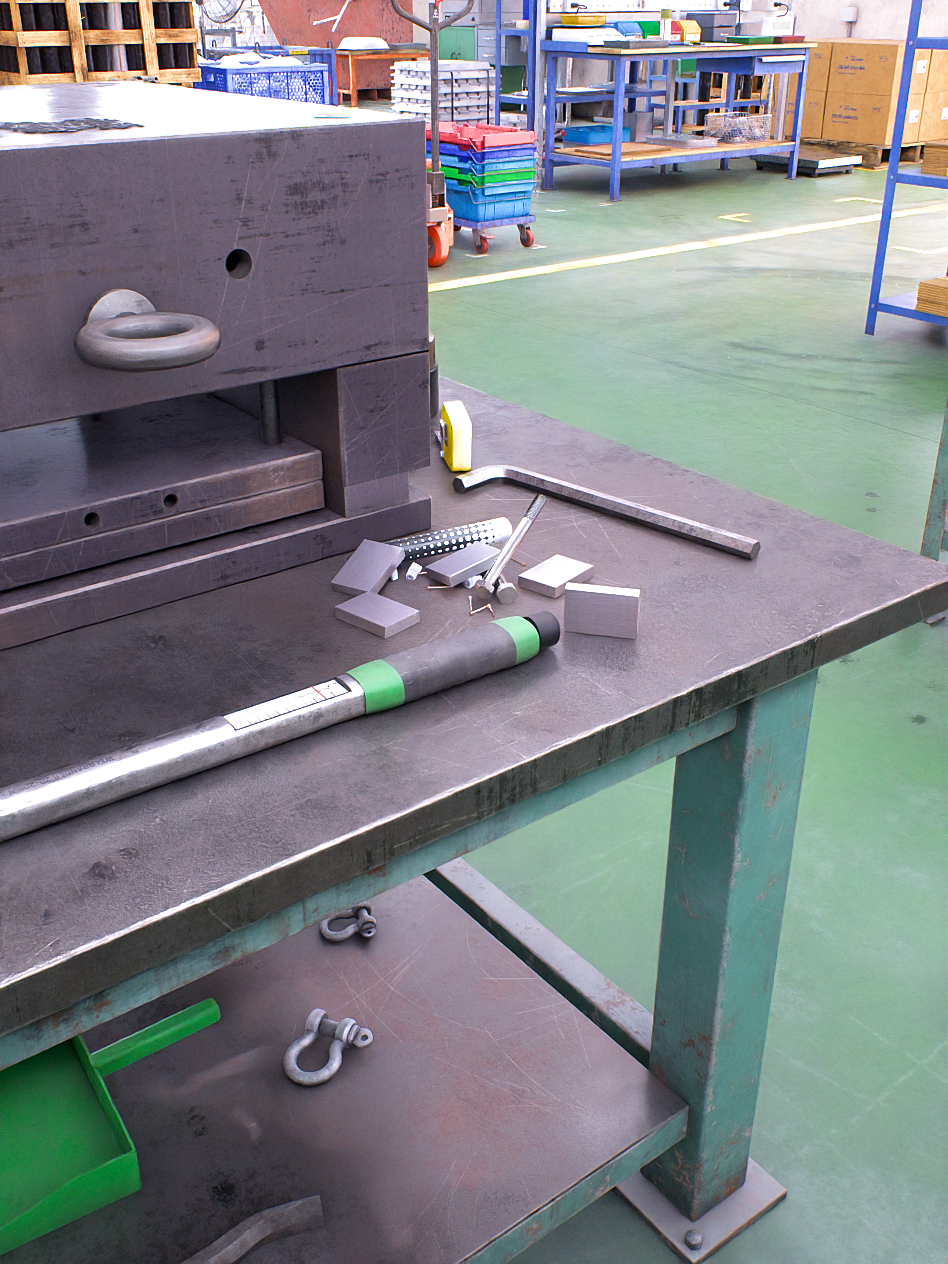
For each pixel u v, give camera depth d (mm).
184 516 925
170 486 910
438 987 1351
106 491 898
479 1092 1222
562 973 1377
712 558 996
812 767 2032
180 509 921
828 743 2097
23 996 579
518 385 3987
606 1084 1231
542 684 815
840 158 8425
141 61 6149
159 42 6145
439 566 954
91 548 889
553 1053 1267
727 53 7561
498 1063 1255
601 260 5821
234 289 862
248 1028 1297
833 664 2342
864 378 4063
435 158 5352
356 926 1418
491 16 12451
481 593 926
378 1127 1185
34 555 865
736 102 8763
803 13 10116
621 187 7965
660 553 1005
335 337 925
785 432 3567
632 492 1127
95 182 779
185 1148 1163
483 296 5140
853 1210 1295
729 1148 1252
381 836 685
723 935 1100
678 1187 1267
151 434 1013
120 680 820
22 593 867
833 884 1767
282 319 893
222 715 738
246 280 865
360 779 717
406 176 912
